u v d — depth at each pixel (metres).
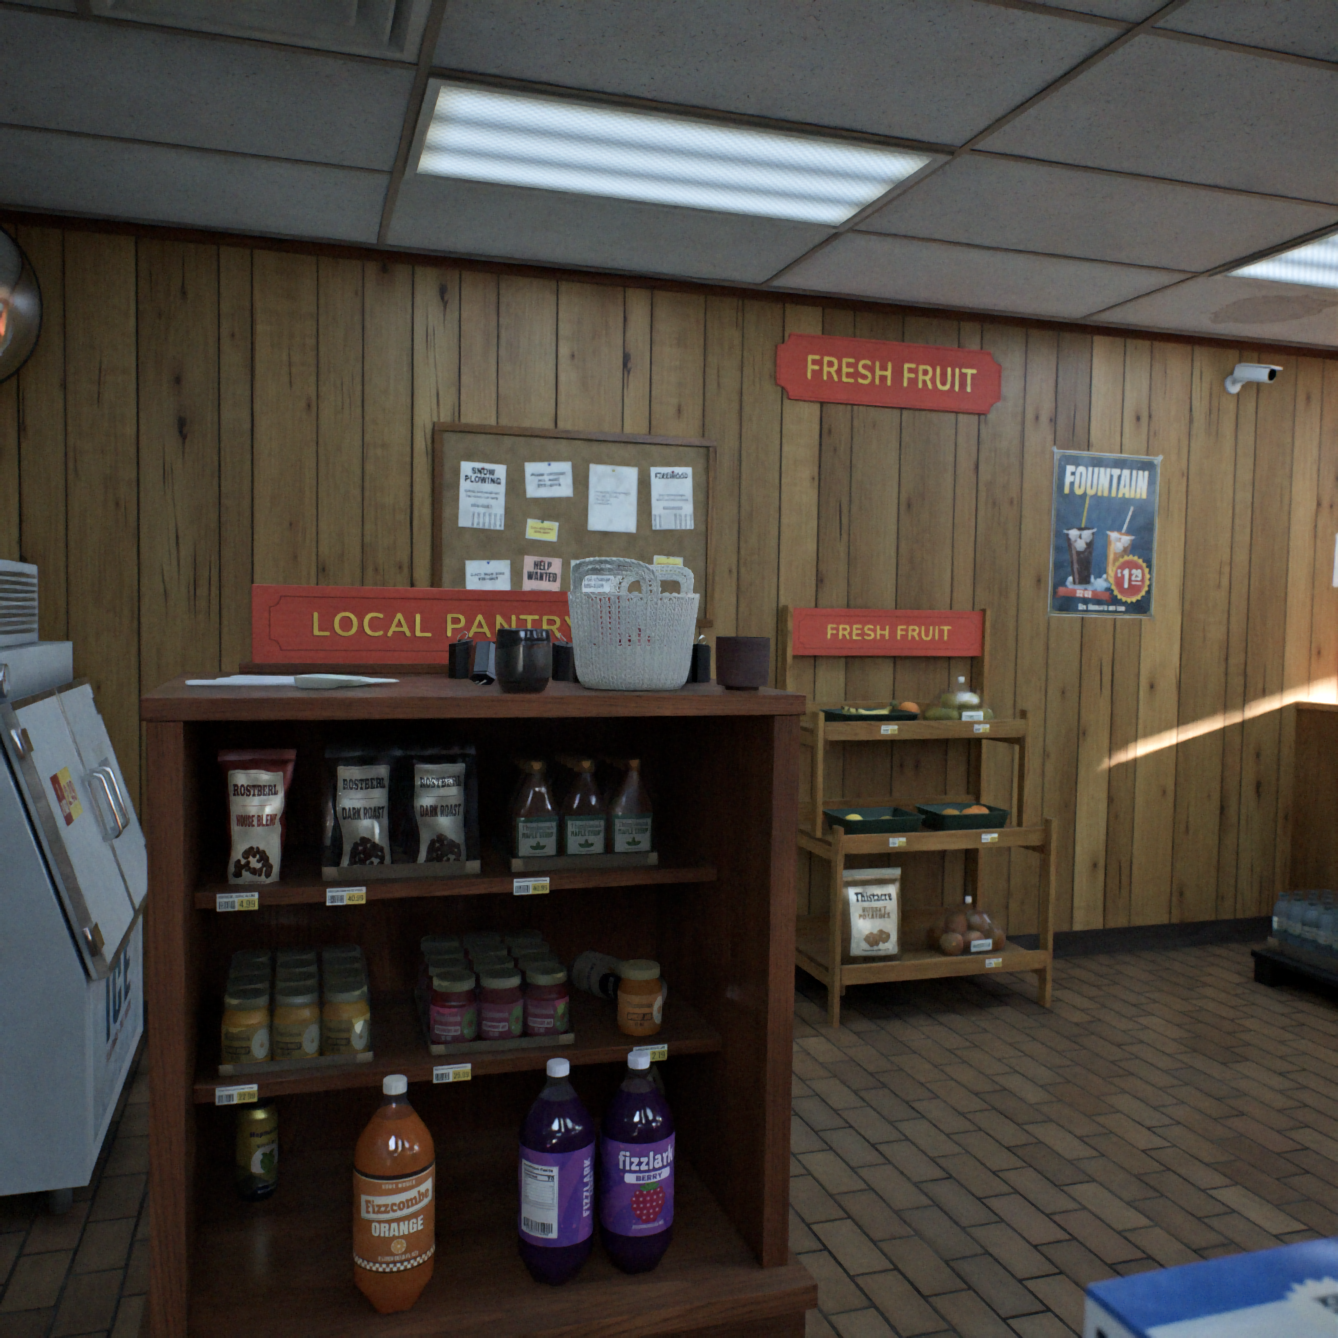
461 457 3.693
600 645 1.706
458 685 1.782
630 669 1.700
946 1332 2.114
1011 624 4.335
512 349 3.734
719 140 2.703
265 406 3.525
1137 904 4.573
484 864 1.942
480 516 3.720
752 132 2.655
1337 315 4.173
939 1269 2.319
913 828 3.837
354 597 2.063
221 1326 1.598
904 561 4.189
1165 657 4.547
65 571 3.389
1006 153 2.776
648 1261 1.730
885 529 4.160
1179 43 2.231
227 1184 1.990
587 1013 2.034
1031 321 4.268
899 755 4.227
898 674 4.207
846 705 4.118
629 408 3.859
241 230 3.422
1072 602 4.406
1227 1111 3.093
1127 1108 3.101
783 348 3.991
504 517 3.744
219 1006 2.038
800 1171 2.718
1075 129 2.632
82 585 3.404
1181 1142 2.904
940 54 2.295
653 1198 1.716
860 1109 3.066
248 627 3.546
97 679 3.430
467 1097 2.199
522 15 2.171
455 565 3.706
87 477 3.393
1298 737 4.743
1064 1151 2.843
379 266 3.600
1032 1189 2.651
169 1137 1.497
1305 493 4.704
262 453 3.530
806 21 2.176
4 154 2.883
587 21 2.190
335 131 2.708
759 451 4.002
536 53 2.319
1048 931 3.887
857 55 2.305
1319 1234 2.476
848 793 4.175
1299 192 2.993
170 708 1.464
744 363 3.968
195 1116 1.746
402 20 2.215
